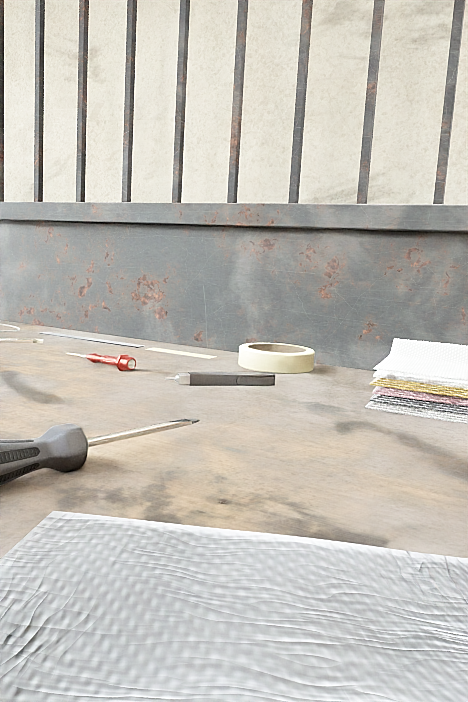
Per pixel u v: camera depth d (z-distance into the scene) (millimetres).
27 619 208
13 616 209
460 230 855
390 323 934
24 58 1324
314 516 310
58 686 174
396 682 184
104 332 1206
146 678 179
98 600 222
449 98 855
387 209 900
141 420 474
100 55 1226
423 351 661
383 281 932
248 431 460
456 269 880
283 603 226
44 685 174
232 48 1087
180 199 1095
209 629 208
